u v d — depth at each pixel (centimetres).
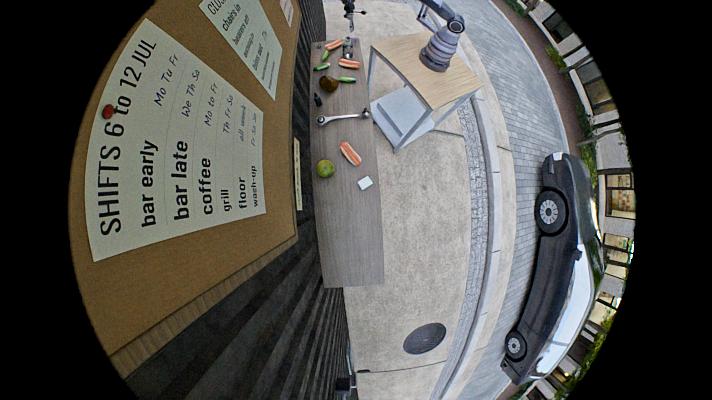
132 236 5.1
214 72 12.6
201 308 11.1
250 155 25.1
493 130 165.0
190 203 12.5
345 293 180.1
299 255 55.9
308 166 80.8
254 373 17.3
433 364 188.7
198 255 12.9
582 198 79.6
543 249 144.5
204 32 7.4
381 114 153.0
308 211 76.0
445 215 173.3
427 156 169.6
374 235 79.7
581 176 82.3
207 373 8.5
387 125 153.6
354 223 79.4
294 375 29.0
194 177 13.0
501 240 174.2
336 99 75.7
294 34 39.5
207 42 8.9
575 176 84.3
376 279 81.0
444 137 167.8
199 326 12.2
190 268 11.4
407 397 197.0
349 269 80.9
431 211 173.3
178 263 9.9
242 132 22.1
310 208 79.9
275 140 35.6
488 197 169.6
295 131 61.0
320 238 80.1
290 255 49.4
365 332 183.7
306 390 33.9
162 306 6.6
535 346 100.7
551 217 131.5
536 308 132.6
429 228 174.4
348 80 72.8
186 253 11.2
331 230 79.8
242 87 19.9
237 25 12.4
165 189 9.0
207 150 14.8
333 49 73.2
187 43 6.1
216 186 16.9
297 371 34.2
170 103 7.7
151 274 6.4
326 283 81.5
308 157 74.7
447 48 52.4
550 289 114.1
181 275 10.0
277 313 34.4
